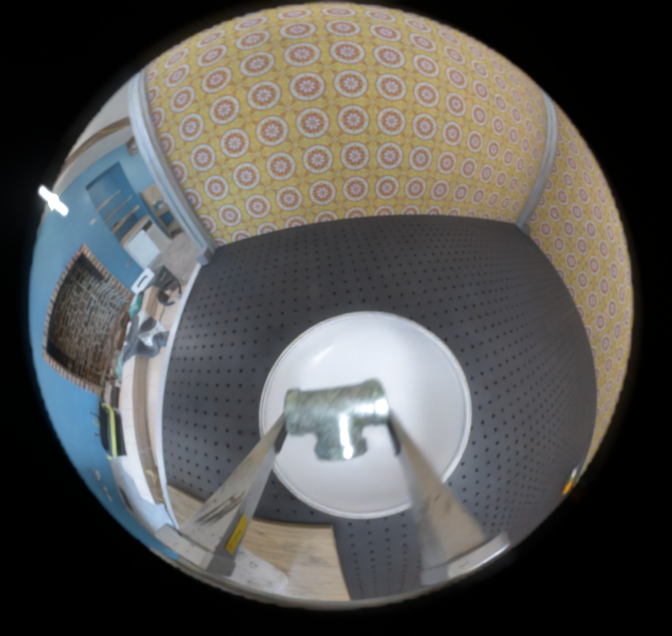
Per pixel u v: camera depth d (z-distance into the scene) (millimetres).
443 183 355
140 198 1660
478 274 312
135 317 1057
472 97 112
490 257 335
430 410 172
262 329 288
